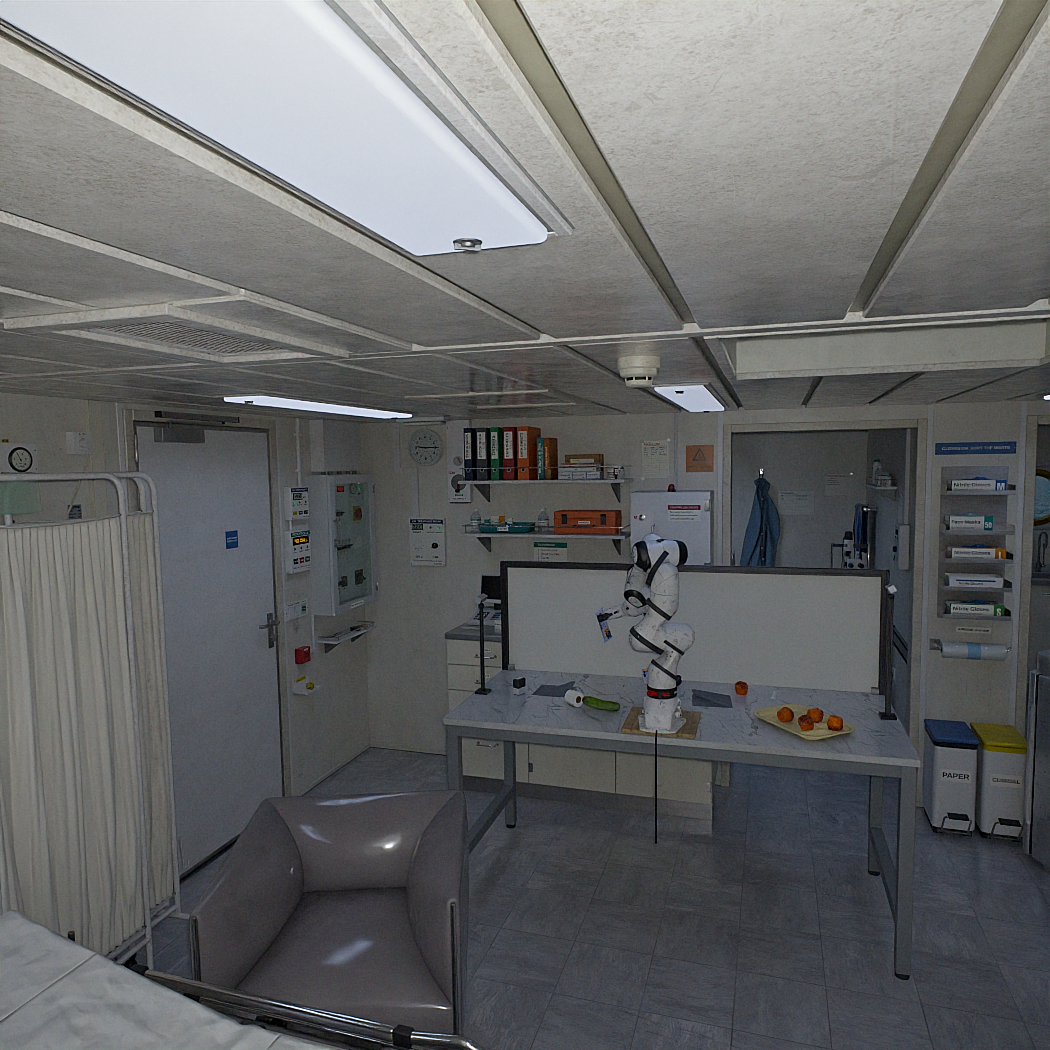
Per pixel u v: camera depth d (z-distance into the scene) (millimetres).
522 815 4018
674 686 2976
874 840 3249
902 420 3903
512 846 3694
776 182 743
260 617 3940
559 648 3780
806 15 464
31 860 2129
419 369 2152
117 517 2402
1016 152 679
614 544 4257
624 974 2759
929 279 1159
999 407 3778
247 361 1807
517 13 488
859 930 2995
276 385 2514
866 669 3376
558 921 3084
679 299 1359
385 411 3667
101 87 575
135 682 2462
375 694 4991
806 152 672
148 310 1252
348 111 533
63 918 2235
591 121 604
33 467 2654
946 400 3640
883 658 3330
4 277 1061
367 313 1351
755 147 659
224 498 3671
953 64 525
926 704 3995
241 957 2048
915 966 2778
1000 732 3744
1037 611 5817
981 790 3686
